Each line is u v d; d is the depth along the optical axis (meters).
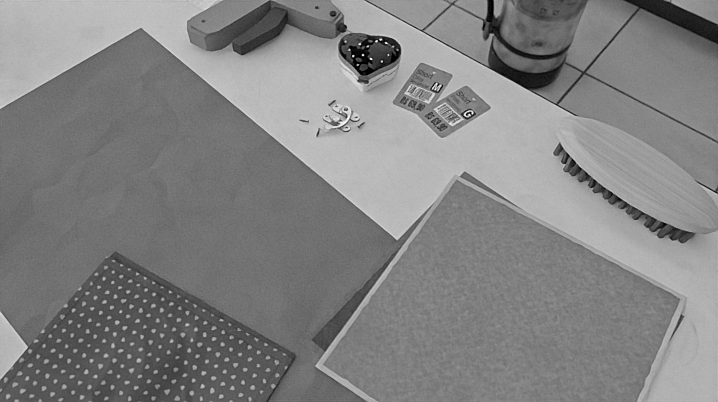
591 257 0.563
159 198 0.590
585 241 0.575
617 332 0.524
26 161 0.610
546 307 0.535
